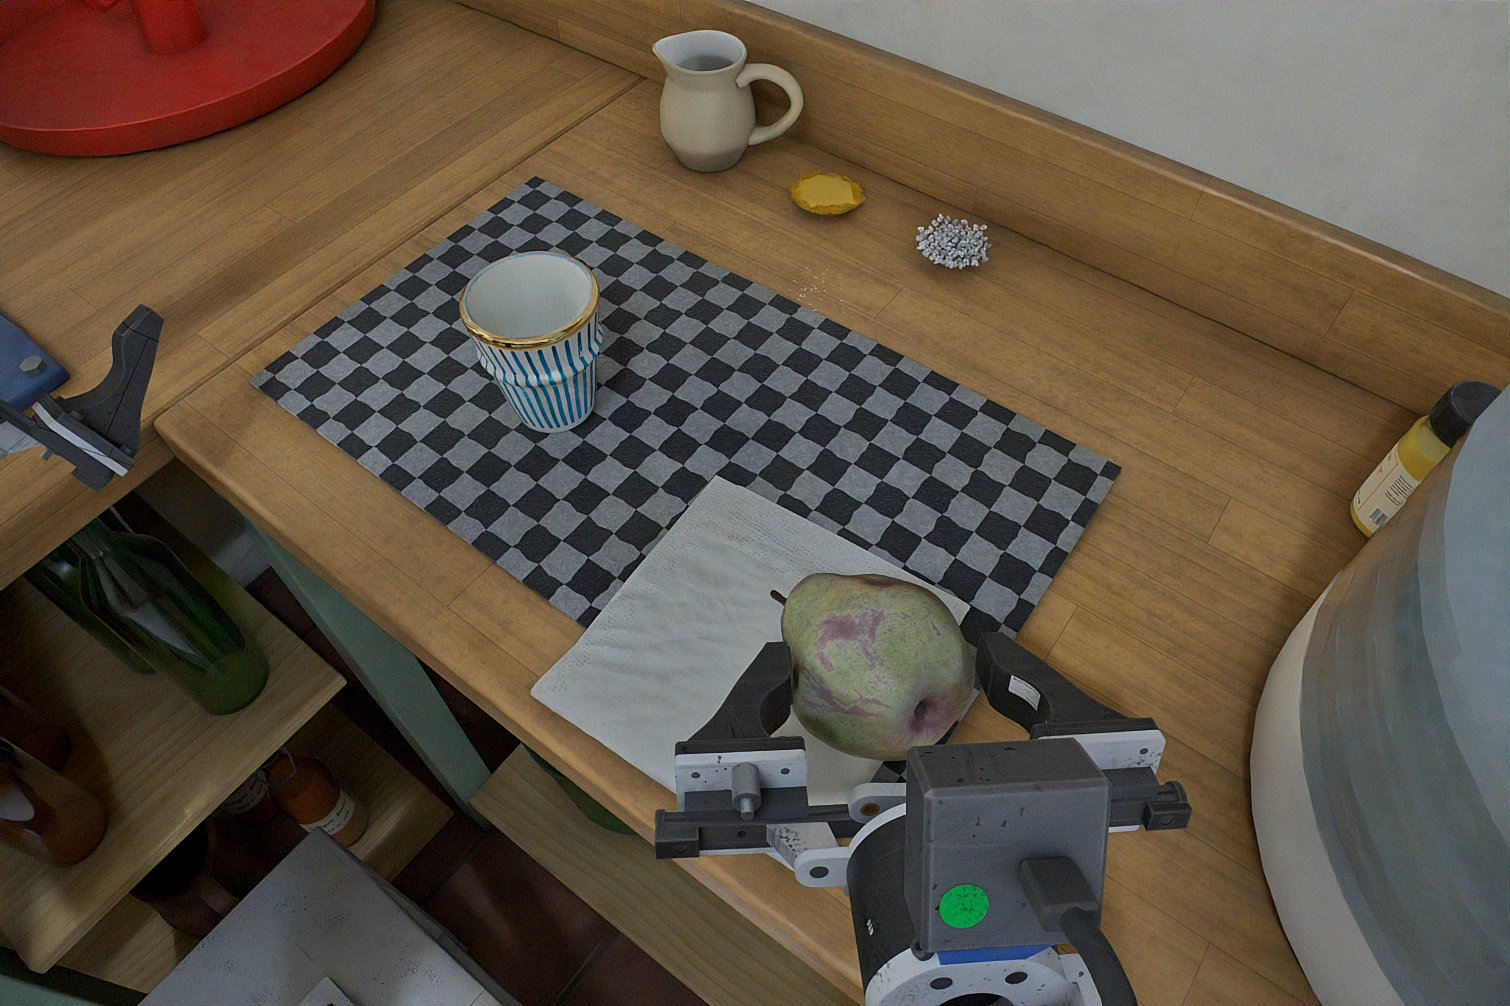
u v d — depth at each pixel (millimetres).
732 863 424
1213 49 533
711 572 506
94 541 979
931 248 654
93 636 912
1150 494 545
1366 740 371
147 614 928
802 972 1096
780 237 680
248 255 672
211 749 845
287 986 771
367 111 780
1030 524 529
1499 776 361
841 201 684
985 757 217
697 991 1084
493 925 1241
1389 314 551
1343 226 554
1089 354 612
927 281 653
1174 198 589
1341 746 370
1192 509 539
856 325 627
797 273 657
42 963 738
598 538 523
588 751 455
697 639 483
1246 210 565
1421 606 408
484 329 528
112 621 923
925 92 649
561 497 540
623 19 775
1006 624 492
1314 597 505
